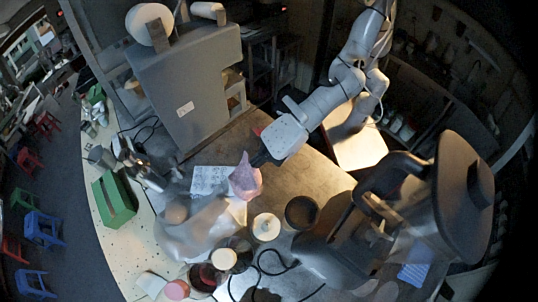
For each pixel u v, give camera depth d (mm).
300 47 1749
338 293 271
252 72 1424
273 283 330
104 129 796
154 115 797
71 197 1301
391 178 1215
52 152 1764
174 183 559
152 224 477
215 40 447
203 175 560
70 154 1725
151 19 337
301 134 394
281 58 1978
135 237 441
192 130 581
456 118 680
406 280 211
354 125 698
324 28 1416
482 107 523
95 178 595
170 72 410
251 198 504
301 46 1730
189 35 441
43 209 1118
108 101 968
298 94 2080
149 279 334
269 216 314
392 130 1361
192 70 453
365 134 723
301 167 561
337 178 515
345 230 256
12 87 1716
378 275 163
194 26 495
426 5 774
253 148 631
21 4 1159
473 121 516
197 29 469
